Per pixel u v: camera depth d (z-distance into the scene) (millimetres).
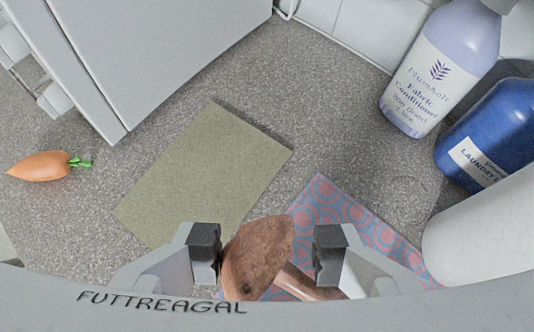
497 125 263
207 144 372
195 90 413
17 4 143
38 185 332
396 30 386
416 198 363
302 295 94
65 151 358
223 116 391
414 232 342
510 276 55
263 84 425
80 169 348
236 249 93
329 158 380
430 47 281
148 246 311
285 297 301
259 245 87
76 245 305
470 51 244
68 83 232
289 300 300
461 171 347
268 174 360
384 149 392
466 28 235
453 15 240
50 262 291
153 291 64
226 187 349
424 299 52
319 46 471
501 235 201
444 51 268
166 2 272
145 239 314
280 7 503
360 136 398
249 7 404
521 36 254
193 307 51
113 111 314
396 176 375
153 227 321
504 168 290
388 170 378
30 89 303
